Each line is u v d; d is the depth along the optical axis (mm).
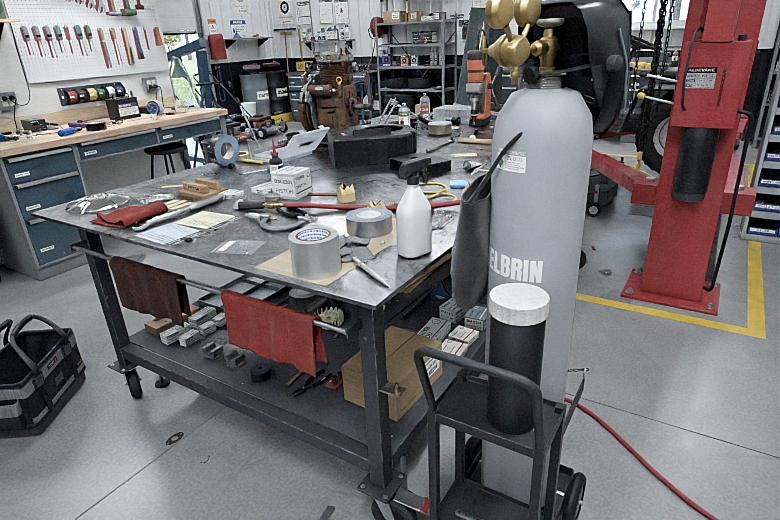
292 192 1907
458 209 1728
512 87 7190
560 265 1244
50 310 3130
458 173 2156
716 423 2019
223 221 1716
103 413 2234
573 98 1129
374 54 8845
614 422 2049
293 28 9449
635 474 1810
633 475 1806
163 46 4639
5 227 3494
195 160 5390
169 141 4123
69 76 4010
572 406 1401
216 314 2364
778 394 2157
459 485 1601
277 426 1737
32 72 3795
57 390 2225
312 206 1766
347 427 1667
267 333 1475
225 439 2056
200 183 2057
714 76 2312
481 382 1431
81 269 3684
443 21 7537
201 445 2031
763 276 3132
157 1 7772
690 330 2627
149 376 2467
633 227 3965
